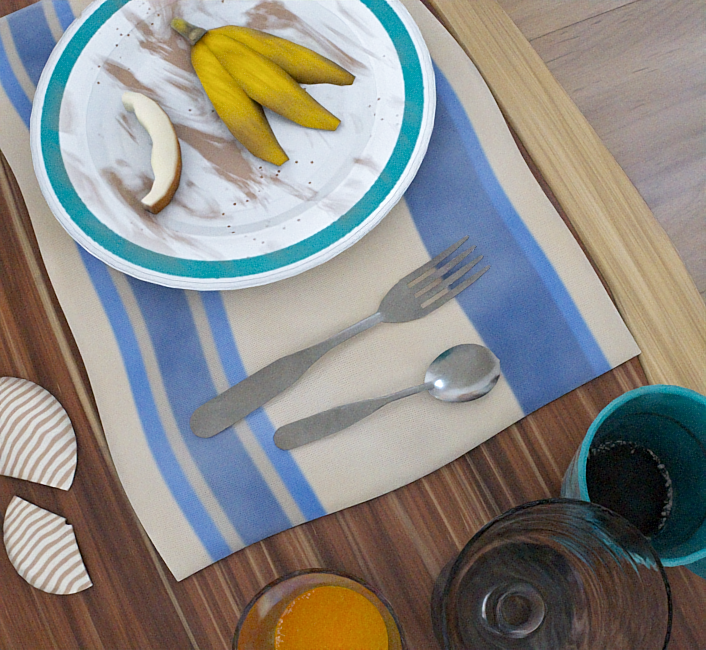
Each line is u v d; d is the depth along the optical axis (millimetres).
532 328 506
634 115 1390
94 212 514
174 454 490
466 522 479
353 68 552
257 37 549
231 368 505
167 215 525
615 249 523
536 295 512
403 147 519
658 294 514
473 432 490
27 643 463
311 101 541
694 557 372
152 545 479
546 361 501
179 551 475
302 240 505
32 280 526
